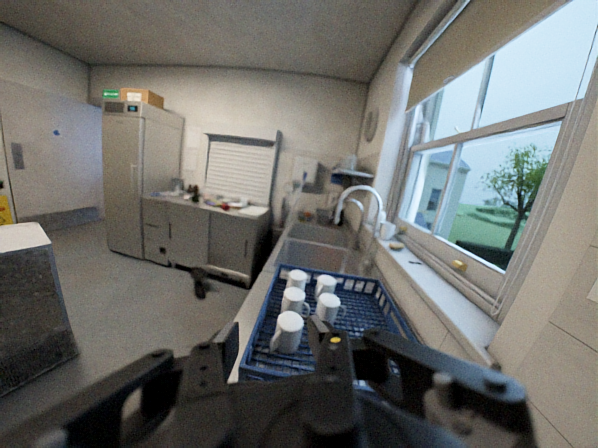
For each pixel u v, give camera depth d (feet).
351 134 7.049
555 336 0.752
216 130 6.992
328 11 3.719
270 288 2.078
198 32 4.968
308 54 5.504
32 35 5.448
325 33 4.439
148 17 4.433
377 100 5.199
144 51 6.195
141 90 5.933
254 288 2.485
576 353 0.665
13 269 2.203
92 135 8.110
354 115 6.893
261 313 1.666
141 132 5.678
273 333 1.752
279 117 7.200
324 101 6.906
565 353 0.700
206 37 5.183
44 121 6.269
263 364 1.442
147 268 6.362
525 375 0.827
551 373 0.728
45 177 6.646
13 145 5.571
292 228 6.132
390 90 4.135
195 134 7.660
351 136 7.064
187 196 6.964
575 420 0.609
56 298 2.702
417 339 1.734
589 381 0.604
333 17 3.865
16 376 2.331
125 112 5.537
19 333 2.328
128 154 5.807
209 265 6.448
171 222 6.216
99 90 7.722
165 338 3.959
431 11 2.514
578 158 0.787
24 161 5.936
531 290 0.909
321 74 6.638
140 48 6.005
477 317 1.409
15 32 5.119
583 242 0.727
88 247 6.680
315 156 7.355
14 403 2.205
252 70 6.924
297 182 7.271
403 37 3.621
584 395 0.606
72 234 7.306
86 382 2.724
